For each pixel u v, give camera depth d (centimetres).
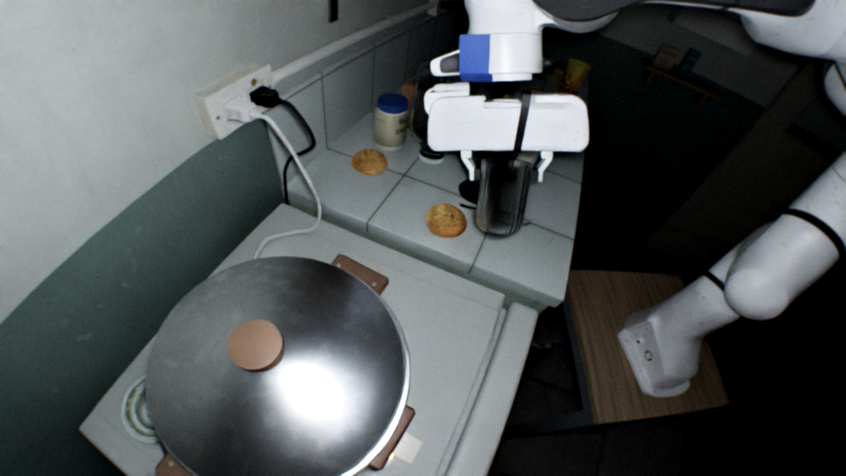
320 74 57.1
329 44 55.1
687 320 52.9
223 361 24.0
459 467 35.8
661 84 115.4
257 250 52.2
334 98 65.3
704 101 104.0
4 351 23.1
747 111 103.9
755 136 105.1
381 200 63.3
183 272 47.5
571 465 99.4
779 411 111.0
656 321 59.7
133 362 38.2
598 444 104.5
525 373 122.2
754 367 127.1
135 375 37.1
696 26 85.9
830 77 24.7
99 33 22.7
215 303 28.1
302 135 61.1
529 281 54.7
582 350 64.8
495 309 50.7
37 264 25.2
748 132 106.3
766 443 101.2
